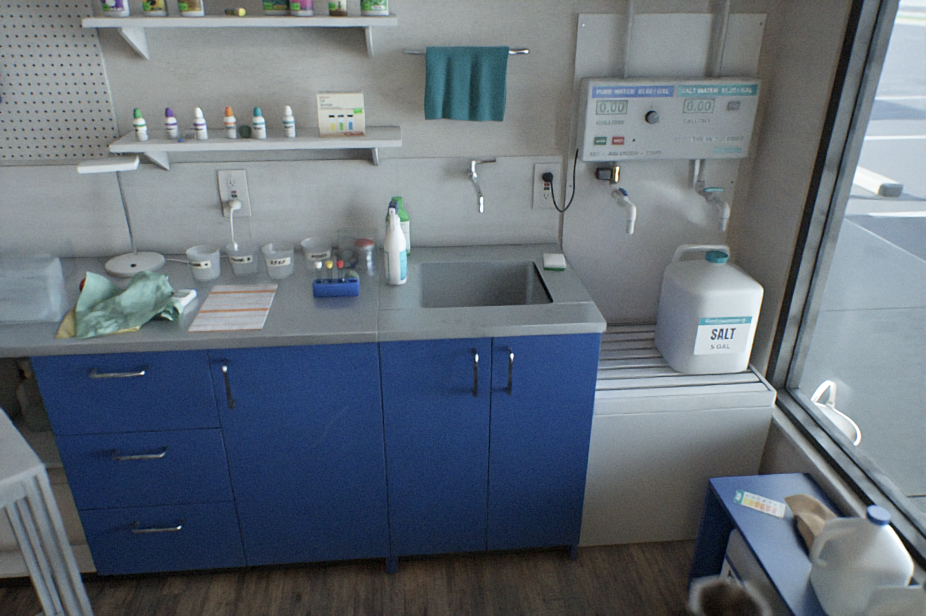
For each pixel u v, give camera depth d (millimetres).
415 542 2107
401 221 2150
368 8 1846
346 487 1990
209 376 1789
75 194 2112
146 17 1783
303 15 1844
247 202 2166
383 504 2030
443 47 1963
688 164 2241
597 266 2374
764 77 2150
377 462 1960
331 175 2156
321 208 2200
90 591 2116
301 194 2175
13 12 1872
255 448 1902
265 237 2226
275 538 2051
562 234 2311
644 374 2173
